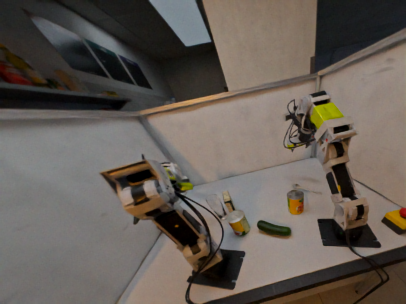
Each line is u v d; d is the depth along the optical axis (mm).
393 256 380
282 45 730
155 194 239
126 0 1538
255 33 685
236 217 503
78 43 1466
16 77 859
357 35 4191
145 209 233
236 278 401
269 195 751
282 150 1025
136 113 691
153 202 235
